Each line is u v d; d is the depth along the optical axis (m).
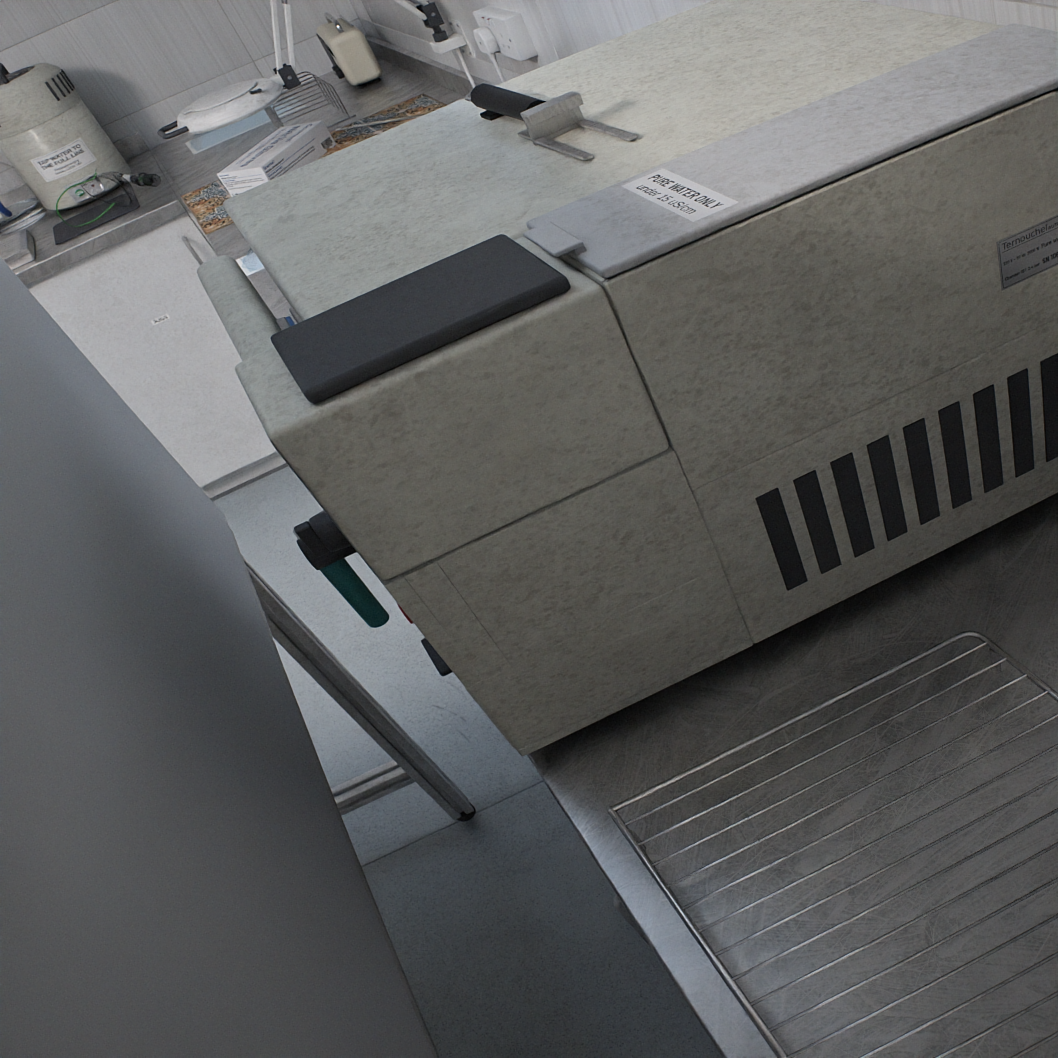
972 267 0.697
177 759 0.677
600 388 0.651
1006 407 0.798
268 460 2.939
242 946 0.580
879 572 0.869
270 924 0.639
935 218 0.660
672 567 0.775
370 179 0.857
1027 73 0.643
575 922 1.680
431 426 0.625
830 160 0.624
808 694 0.840
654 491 0.721
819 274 0.656
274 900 0.672
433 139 0.888
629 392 0.661
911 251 0.670
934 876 0.662
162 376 2.604
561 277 0.604
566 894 1.723
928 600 0.874
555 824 1.833
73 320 2.435
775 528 0.787
